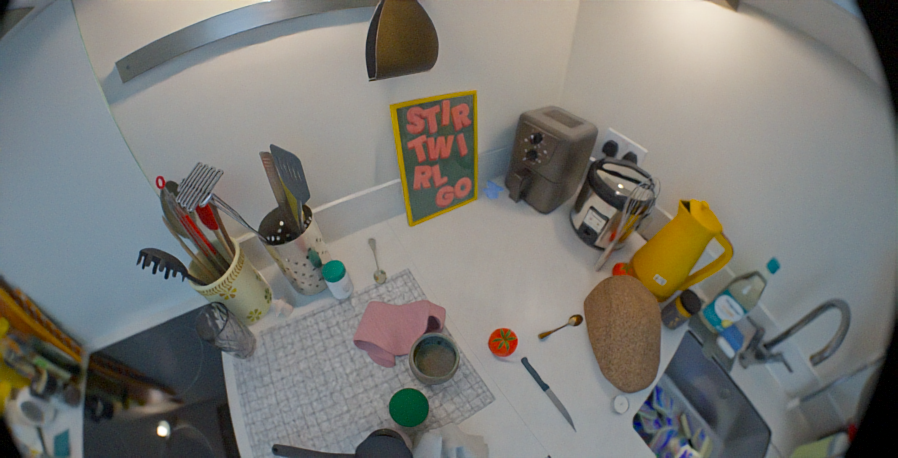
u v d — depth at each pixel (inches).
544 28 23.01
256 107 15.23
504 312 20.99
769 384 10.49
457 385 16.66
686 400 17.78
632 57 20.54
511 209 30.07
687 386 17.91
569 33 24.99
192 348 16.34
